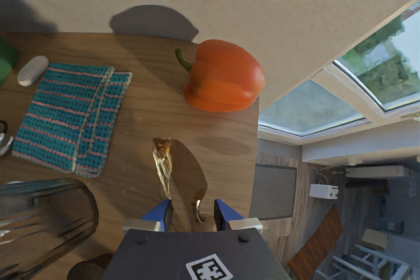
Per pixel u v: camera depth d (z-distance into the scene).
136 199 0.135
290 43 0.161
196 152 0.162
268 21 0.136
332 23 0.109
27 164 0.096
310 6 0.100
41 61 0.108
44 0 0.079
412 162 0.631
